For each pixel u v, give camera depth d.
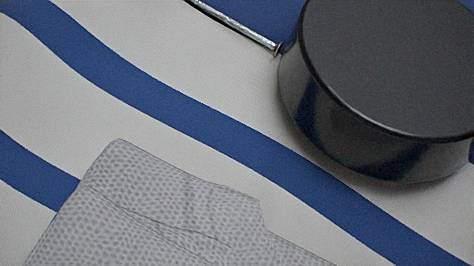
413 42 0.403
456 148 0.385
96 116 0.396
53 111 0.393
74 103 0.397
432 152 0.382
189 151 0.396
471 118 0.387
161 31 0.417
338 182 0.402
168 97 0.406
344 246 0.389
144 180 0.381
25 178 0.378
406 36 0.404
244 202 0.386
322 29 0.395
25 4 0.410
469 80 0.398
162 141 0.396
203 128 0.402
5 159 0.379
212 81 0.413
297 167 0.402
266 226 0.388
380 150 0.382
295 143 0.406
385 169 0.389
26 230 0.369
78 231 0.360
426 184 0.408
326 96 0.380
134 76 0.407
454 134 0.381
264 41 0.423
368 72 0.388
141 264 0.362
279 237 0.385
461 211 0.405
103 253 0.360
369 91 0.383
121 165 0.380
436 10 0.416
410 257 0.392
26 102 0.391
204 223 0.378
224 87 0.412
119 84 0.404
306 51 0.387
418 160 0.385
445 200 0.406
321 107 0.384
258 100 0.412
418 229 0.398
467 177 0.413
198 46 0.419
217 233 0.377
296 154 0.404
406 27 0.406
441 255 0.394
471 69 0.402
